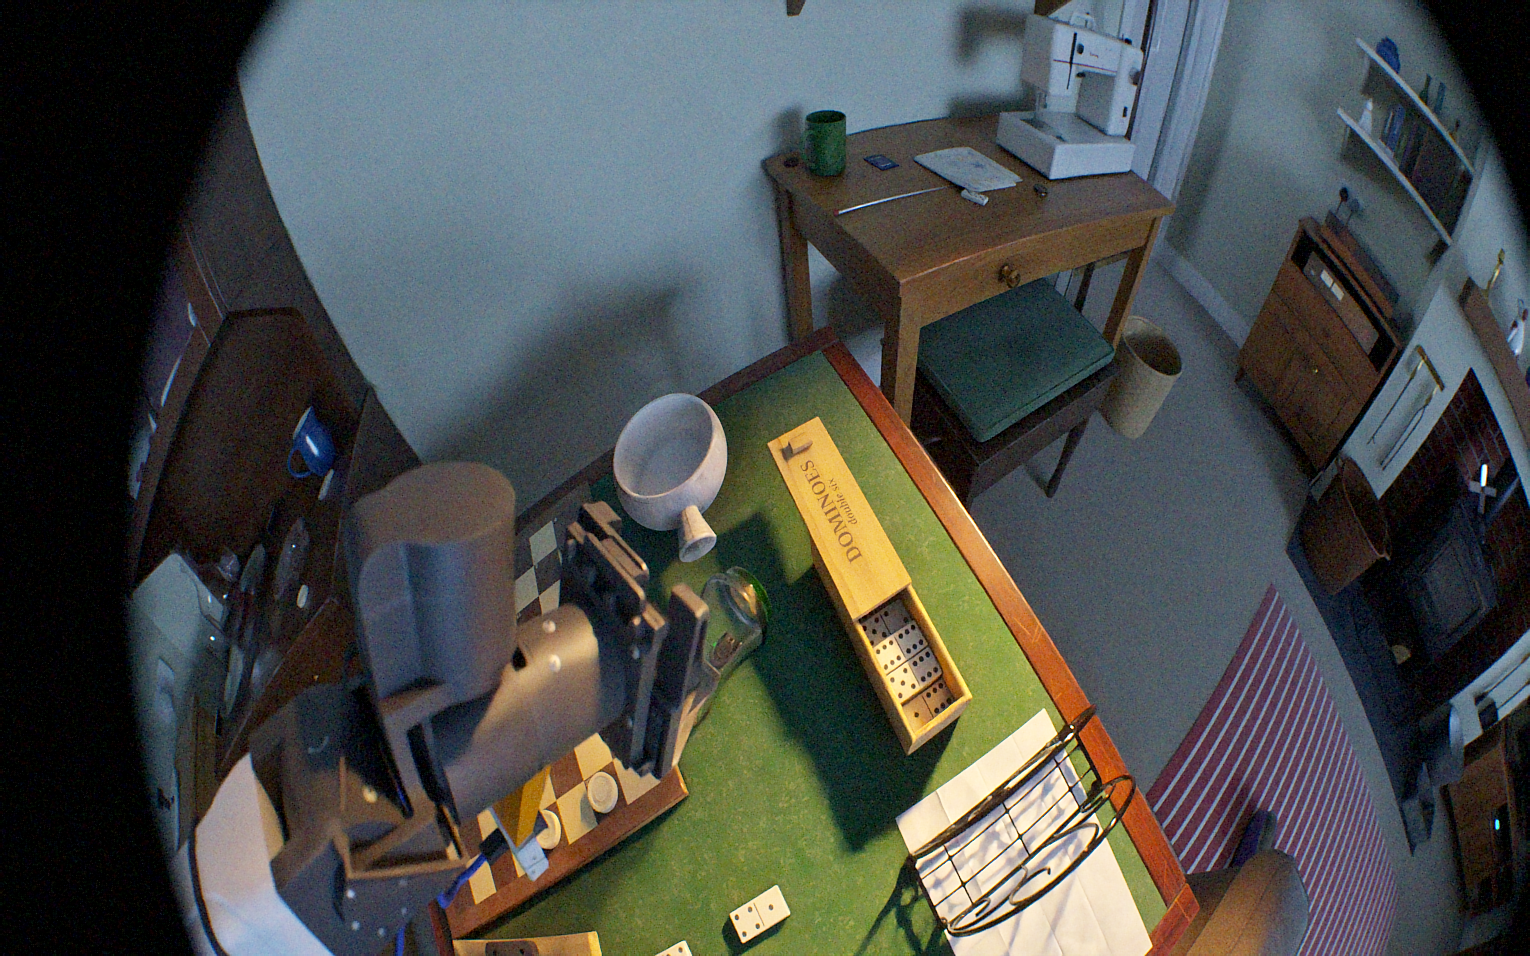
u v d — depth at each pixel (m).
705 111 0.707
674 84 0.635
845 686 0.428
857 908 0.346
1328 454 1.230
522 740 0.157
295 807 0.058
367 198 0.363
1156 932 0.311
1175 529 1.316
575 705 0.184
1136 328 1.372
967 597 0.463
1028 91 1.012
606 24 0.482
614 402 1.036
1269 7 0.679
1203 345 1.754
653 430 0.523
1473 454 0.519
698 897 0.347
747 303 1.086
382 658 0.093
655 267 0.881
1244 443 1.494
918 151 0.844
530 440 0.937
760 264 1.032
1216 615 1.183
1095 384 0.940
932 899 0.347
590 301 0.834
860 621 0.441
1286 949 0.309
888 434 0.550
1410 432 0.767
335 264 0.370
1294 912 0.330
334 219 0.324
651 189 0.758
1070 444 1.182
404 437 0.683
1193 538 1.301
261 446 0.350
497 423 0.849
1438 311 0.476
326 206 0.295
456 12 0.287
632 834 0.368
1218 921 0.397
